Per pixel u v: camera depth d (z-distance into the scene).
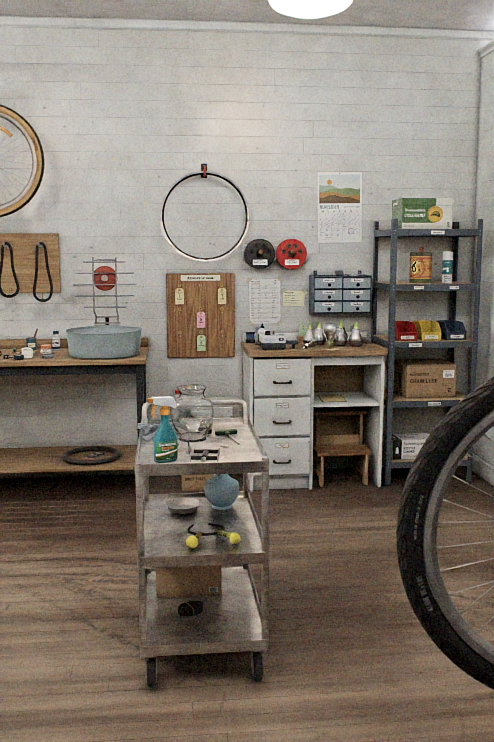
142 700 2.489
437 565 1.317
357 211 4.937
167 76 4.684
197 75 4.702
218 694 2.524
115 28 4.609
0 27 4.538
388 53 4.803
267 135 4.803
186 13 4.486
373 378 4.838
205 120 4.749
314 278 4.816
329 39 4.751
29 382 4.888
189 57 4.680
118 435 5.004
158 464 2.416
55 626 2.986
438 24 4.697
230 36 4.686
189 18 4.583
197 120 4.744
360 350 4.586
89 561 3.623
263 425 4.613
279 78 4.756
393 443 4.803
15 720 2.377
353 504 4.443
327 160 4.867
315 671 2.662
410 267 4.767
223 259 4.896
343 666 2.694
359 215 4.942
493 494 4.616
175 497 3.116
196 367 4.988
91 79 4.640
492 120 4.721
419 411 5.198
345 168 4.887
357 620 3.035
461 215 5.016
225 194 4.834
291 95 4.781
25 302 4.807
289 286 4.969
